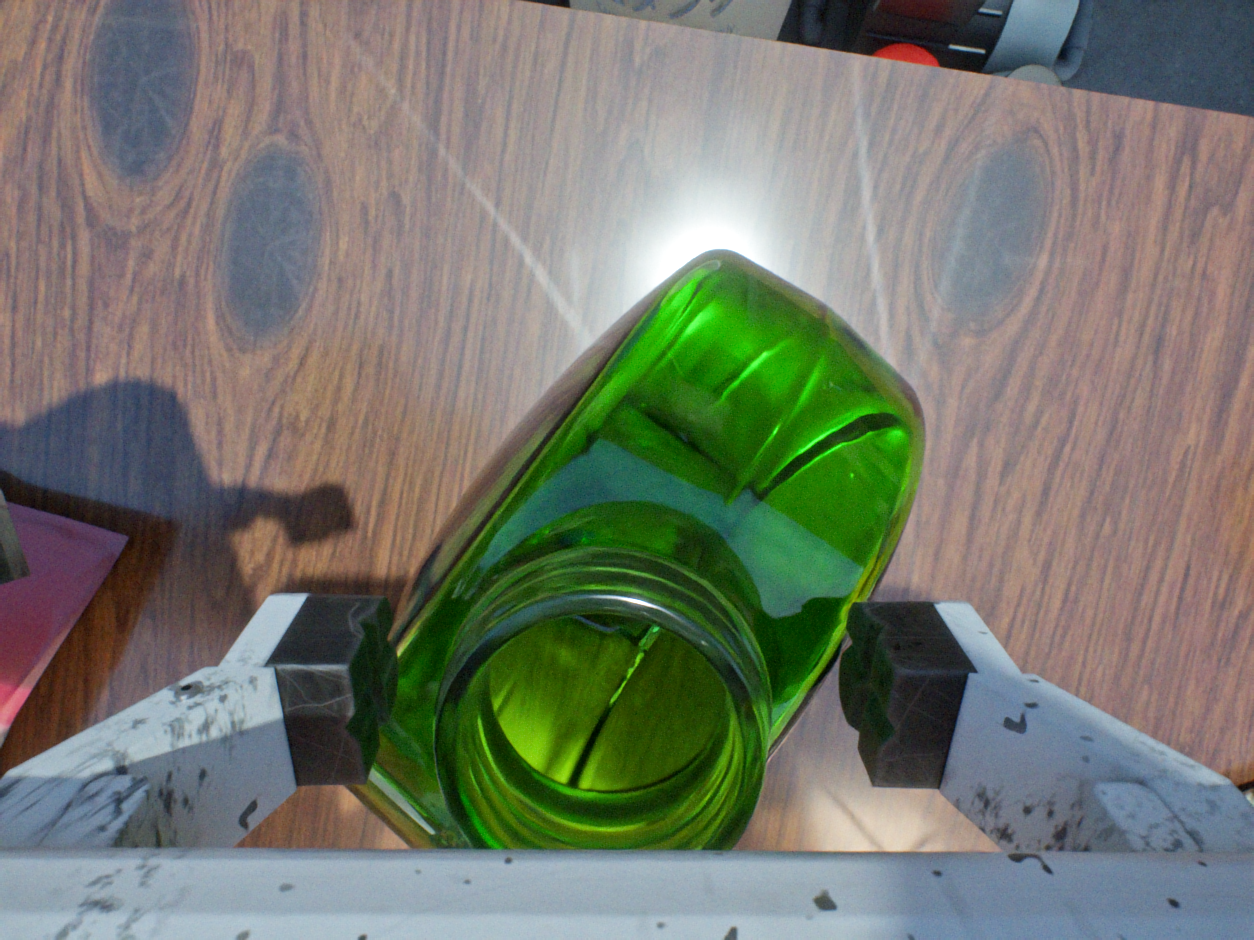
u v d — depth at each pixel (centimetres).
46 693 24.4
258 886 5.3
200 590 23.9
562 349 22.8
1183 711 23.2
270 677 8.7
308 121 22.4
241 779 8.6
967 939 5.0
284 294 22.9
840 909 5.2
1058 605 23.0
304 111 22.4
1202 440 22.4
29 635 22.1
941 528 22.9
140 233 22.9
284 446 23.4
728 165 22.1
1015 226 22.0
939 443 22.7
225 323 23.1
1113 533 22.8
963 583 23.1
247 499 23.6
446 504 23.4
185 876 5.4
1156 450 22.5
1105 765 7.6
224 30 22.2
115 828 6.6
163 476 23.6
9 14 22.4
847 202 22.1
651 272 22.5
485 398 23.0
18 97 22.6
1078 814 8.0
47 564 22.4
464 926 5.0
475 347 22.9
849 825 23.9
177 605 24.0
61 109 22.6
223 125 22.5
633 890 5.3
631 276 22.5
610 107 22.1
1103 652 23.1
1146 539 22.8
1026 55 70.7
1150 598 22.9
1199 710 23.2
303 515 23.6
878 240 22.2
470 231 22.6
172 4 22.2
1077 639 23.1
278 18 22.2
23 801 6.8
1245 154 21.6
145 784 7.0
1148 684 23.2
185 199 22.8
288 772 9.2
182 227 22.8
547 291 22.7
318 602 9.9
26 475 23.7
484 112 22.2
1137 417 22.4
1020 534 22.9
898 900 5.3
